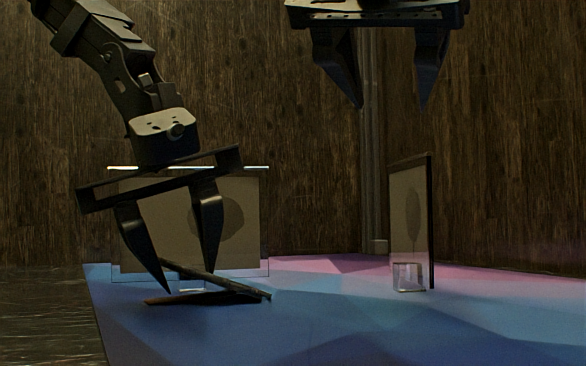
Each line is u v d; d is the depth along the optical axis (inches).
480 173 40.39
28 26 46.46
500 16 38.11
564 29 32.99
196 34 50.37
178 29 49.94
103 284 32.01
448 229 43.91
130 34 24.05
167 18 49.70
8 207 45.64
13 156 45.87
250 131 51.43
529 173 35.96
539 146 35.12
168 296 27.09
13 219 45.71
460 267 37.29
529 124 35.89
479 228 40.53
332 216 53.30
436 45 21.39
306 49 53.14
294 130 52.56
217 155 25.35
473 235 41.15
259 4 52.04
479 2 40.07
